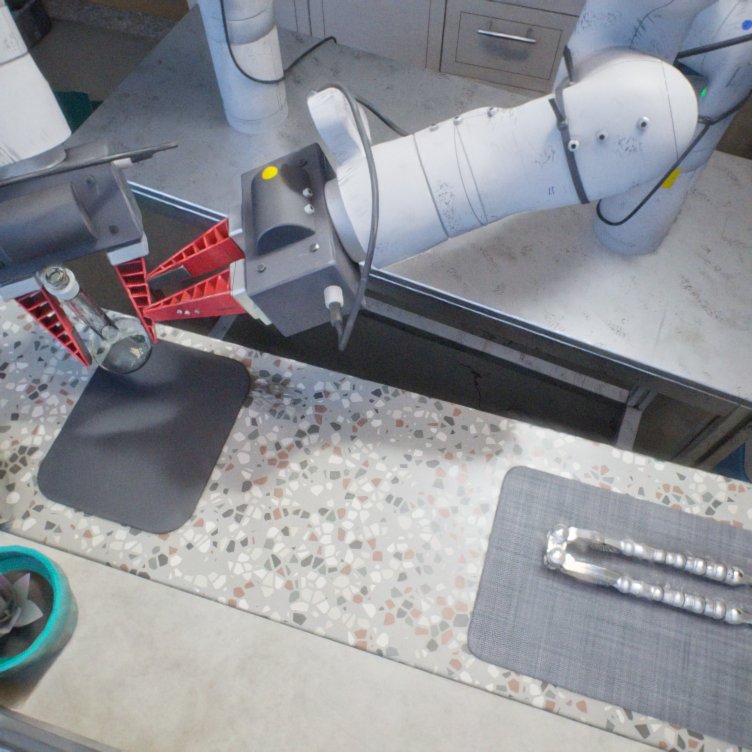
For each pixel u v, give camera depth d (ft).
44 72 7.368
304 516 1.756
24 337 2.024
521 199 1.299
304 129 3.143
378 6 5.215
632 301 2.666
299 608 1.643
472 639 1.604
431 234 1.352
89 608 1.644
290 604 1.648
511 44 5.155
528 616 1.630
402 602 1.651
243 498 1.779
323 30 5.543
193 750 1.496
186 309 1.486
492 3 4.926
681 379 2.518
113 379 1.943
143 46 7.589
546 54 5.140
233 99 2.976
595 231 2.830
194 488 1.783
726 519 1.753
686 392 2.582
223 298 1.434
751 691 1.550
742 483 1.803
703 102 2.081
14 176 1.283
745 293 2.686
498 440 1.862
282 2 5.434
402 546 1.718
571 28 4.909
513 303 2.661
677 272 2.737
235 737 1.509
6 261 1.465
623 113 1.155
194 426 1.871
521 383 5.483
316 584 1.671
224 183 2.974
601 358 2.627
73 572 1.686
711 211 2.898
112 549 1.713
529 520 1.746
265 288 1.317
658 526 1.739
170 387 1.931
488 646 1.596
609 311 2.643
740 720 1.521
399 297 2.860
